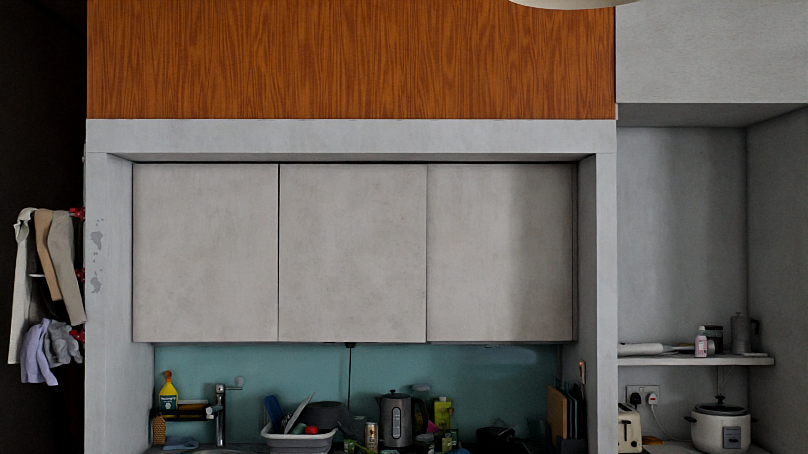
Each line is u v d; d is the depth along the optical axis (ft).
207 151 10.050
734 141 12.292
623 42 10.167
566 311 11.109
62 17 15.574
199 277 11.025
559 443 10.631
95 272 9.997
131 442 10.996
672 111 10.827
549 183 11.133
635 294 12.228
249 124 10.065
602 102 10.183
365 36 10.142
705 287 12.249
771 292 11.474
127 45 10.085
